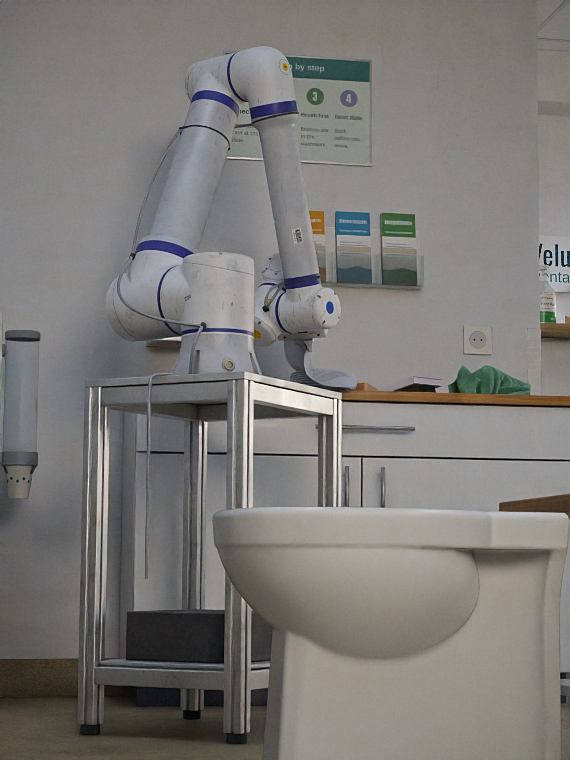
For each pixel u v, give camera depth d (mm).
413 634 2189
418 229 4757
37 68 4607
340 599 2130
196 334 3501
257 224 4672
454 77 4830
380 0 4815
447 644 2263
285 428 4212
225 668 3267
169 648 3426
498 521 2231
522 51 4878
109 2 4666
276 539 2131
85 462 3474
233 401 3324
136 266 3724
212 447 4172
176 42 4688
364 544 2117
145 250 3730
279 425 4210
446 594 2177
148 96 4656
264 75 3842
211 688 3279
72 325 4544
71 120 4608
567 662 4278
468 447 4295
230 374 3334
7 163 4561
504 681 2285
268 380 3407
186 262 3599
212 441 4174
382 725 2218
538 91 7497
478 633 2280
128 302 3692
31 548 4455
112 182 4609
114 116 4631
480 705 2269
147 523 3345
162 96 4663
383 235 4704
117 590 4485
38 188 4569
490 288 4777
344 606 2135
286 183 3881
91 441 3481
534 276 4806
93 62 4638
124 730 3505
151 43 4675
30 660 4418
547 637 2273
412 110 4795
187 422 3846
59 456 4497
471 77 4839
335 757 2189
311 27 4767
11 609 4428
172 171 3842
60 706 4102
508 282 4789
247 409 3323
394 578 2132
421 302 4734
